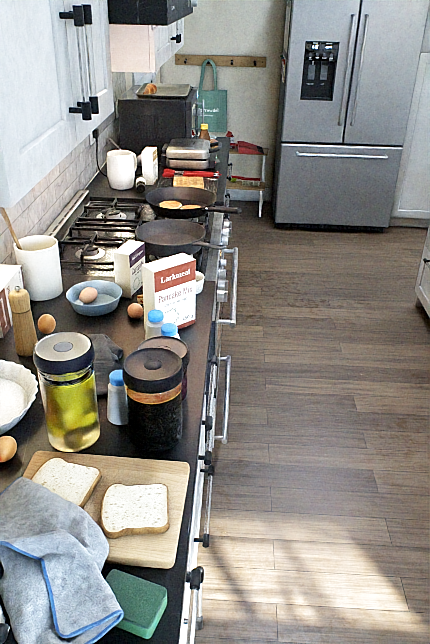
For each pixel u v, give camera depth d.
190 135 2.991
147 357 1.105
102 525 0.940
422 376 2.961
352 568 1.973
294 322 3.410
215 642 1.741
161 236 2.016
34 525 0.919
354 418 2.661
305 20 3.899
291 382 2.892
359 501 2.231
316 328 3.355
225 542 2.054
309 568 1.969
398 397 2.804
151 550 0.916
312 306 3.585
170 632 0.821
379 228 4.668
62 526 0.915
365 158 4.281
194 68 4.790
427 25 4.006
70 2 1.113
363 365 3.036
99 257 1.966
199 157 2.785
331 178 4.429
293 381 2.900
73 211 2.236
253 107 4.920
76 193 2.445
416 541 2.075
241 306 3.566
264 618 1.810
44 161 1.005
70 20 1.118
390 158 4.329
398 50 3.961
